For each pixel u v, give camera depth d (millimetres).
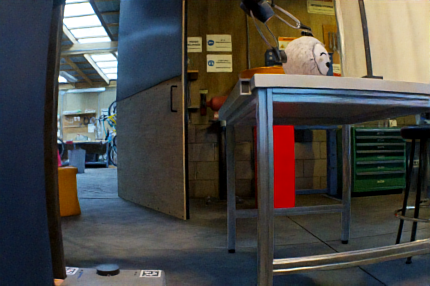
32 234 139
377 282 1187
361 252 927
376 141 3501
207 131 3874
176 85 2527
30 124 142
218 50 3885
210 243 1948
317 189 3556
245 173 3894
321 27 3965
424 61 1104
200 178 3866
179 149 2498
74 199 2758
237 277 1384
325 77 902
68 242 1874
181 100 2468
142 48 3096
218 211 3014
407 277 1183
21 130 133
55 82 888
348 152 1794
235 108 1250
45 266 149
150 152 2935
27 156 139
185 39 2471
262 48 3918
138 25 3205
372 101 922
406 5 1186
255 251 1763
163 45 2716
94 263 1527
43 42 152
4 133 118
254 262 1579
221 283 1319
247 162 3897
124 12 3594
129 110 3374
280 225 2372
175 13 2548
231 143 1757
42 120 156
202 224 2478
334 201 3328
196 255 1713
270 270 899
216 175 3876
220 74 3887
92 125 11630
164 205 2723
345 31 1815
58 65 904
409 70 1225
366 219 2375
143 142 3065
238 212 1748
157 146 2814
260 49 3916
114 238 2031
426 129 1325
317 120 1781
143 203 3093
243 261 1601
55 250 879
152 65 2893
